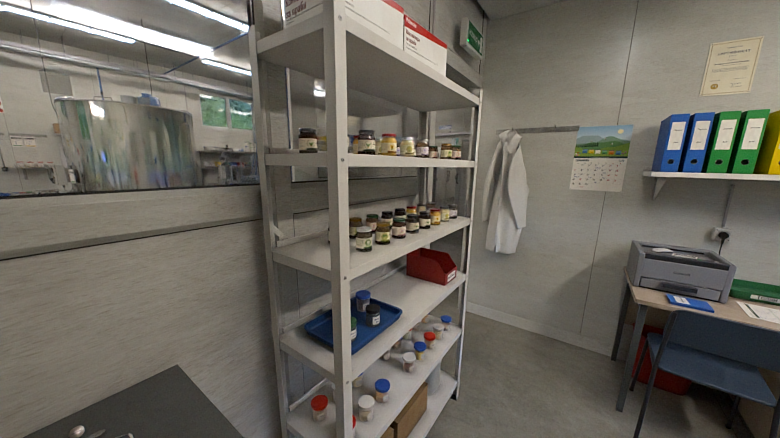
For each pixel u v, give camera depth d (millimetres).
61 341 583
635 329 1546
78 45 4259
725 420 1596
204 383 839
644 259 1614
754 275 1654
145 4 3135
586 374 1955
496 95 2321
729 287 1431
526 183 2256
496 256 2545
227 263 849
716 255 1581
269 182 875
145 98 3486
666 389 1805
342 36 608
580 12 1920
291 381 1089
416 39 972
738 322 1169
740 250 1671
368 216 1111
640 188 1894
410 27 937
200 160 5940
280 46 708
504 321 2595
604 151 1970
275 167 912
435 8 1493
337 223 681
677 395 1776
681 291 1540
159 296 717
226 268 848
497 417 1611
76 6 3173
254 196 867
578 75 1986
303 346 919
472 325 2546
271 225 901
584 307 2205
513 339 2346
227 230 836
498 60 2268
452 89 1096
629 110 1860
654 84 1770
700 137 1488
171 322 747
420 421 1426
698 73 1652
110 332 647
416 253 1585
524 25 2124
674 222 1823
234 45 4241
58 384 588
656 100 1777
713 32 1591
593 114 1974
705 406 1692
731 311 1377
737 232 1667
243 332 921
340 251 695
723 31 1569
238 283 886
